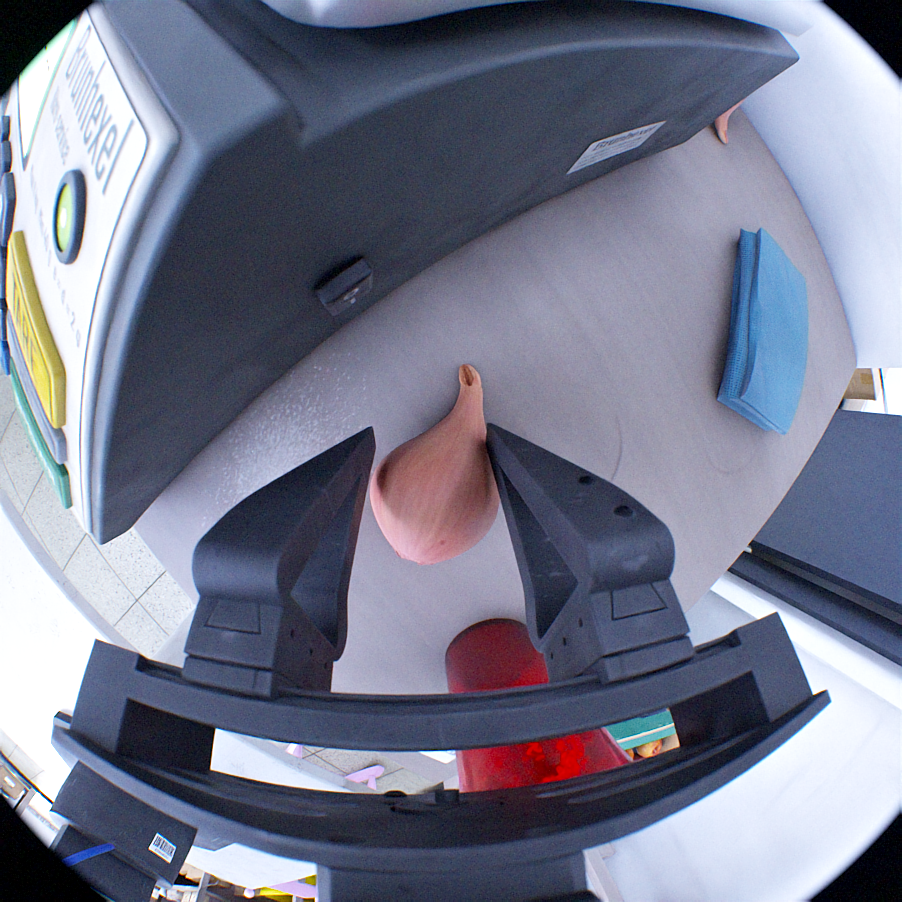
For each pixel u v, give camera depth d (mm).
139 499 103
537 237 148
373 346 143
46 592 119
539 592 91
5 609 109
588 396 162
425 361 148
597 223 152
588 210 150
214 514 140
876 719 260
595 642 55
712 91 71
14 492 683
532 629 94
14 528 110
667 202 156
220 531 60
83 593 789
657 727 518
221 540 58
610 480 169
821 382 199
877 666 329
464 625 167
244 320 67
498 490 121
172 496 135
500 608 169
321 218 53
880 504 521
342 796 54
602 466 168
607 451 167
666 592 59
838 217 158
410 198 67
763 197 169
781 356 156
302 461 144
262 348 89
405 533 114
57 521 746
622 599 59
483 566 164
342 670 160
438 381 150
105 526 89
